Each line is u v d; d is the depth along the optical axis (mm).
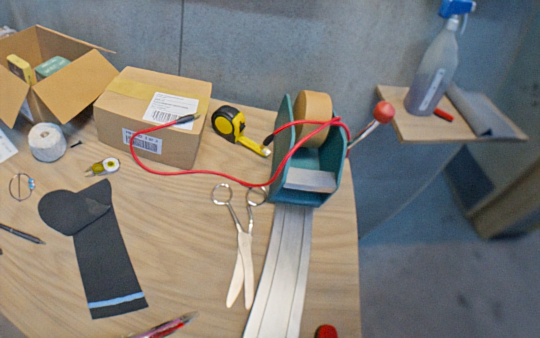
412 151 301
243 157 366
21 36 632
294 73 467
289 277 126
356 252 117
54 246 209
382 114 170
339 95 418
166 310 121
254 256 180
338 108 424
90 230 242
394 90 324
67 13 770
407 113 250
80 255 199
